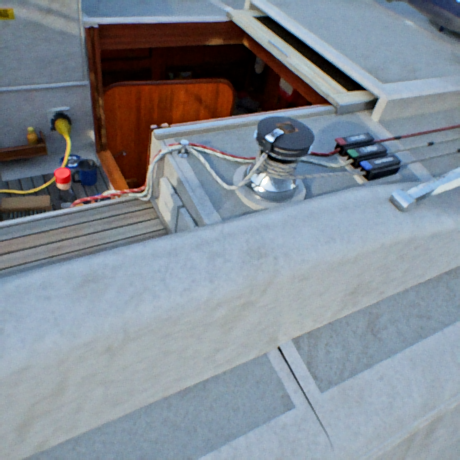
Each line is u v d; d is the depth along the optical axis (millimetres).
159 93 2040
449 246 1050
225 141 1218
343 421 784
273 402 782
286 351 843
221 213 1034
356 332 906
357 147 1279
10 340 572
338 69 1729
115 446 683
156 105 2081
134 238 1173
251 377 804
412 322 957
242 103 3548
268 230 809
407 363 890
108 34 1669
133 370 677
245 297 732
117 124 2075
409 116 1537
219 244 762
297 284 789
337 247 818
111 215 1222
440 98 1555
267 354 843
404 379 866
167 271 699
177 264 713
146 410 728
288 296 792
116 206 1251
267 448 729
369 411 808
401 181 1273
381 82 1474
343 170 1248
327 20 1864
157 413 728
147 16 1806
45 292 633
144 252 720
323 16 1895
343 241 828
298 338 866
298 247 790
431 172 1337
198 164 1131
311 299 834
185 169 1109
